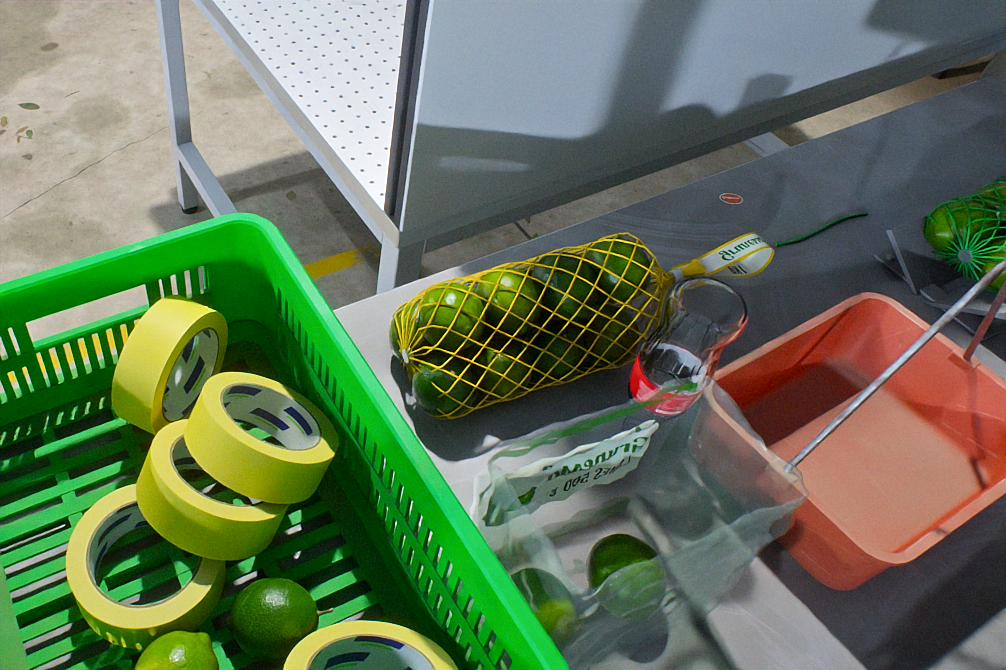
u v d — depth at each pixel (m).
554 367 0.716
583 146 1.083
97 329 0.686
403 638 0.554
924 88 2.555
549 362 0.715
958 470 0.699
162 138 2.371
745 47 1.091
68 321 1.929
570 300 0.703
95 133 2.384
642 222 0.899
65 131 2.389
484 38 0.880
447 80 0.898
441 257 2.072
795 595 0.633
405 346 0.720
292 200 2.205
